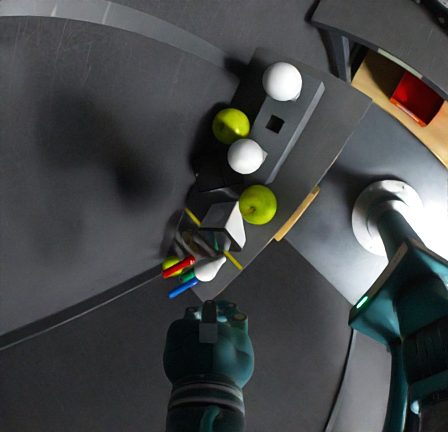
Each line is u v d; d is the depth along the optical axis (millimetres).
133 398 337
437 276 215
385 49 202
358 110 224
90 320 468
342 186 985
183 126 348
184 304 671
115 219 388
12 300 250
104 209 344
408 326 204
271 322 739
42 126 161
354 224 939
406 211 645
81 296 475
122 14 131
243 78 345
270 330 704
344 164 946
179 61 236
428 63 143
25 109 130
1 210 166
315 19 273
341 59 430
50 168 205
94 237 370
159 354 485
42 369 265
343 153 933
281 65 195
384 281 331
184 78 267
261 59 305
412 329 190
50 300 366
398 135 673
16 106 119
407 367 130
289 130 284
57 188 234
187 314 207
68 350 357
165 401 364
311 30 344
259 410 405
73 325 425
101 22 124
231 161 287
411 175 669
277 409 415
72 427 178
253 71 325
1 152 132
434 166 552
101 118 221
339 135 259
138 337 502
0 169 140
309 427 347
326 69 572
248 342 146
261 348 623
